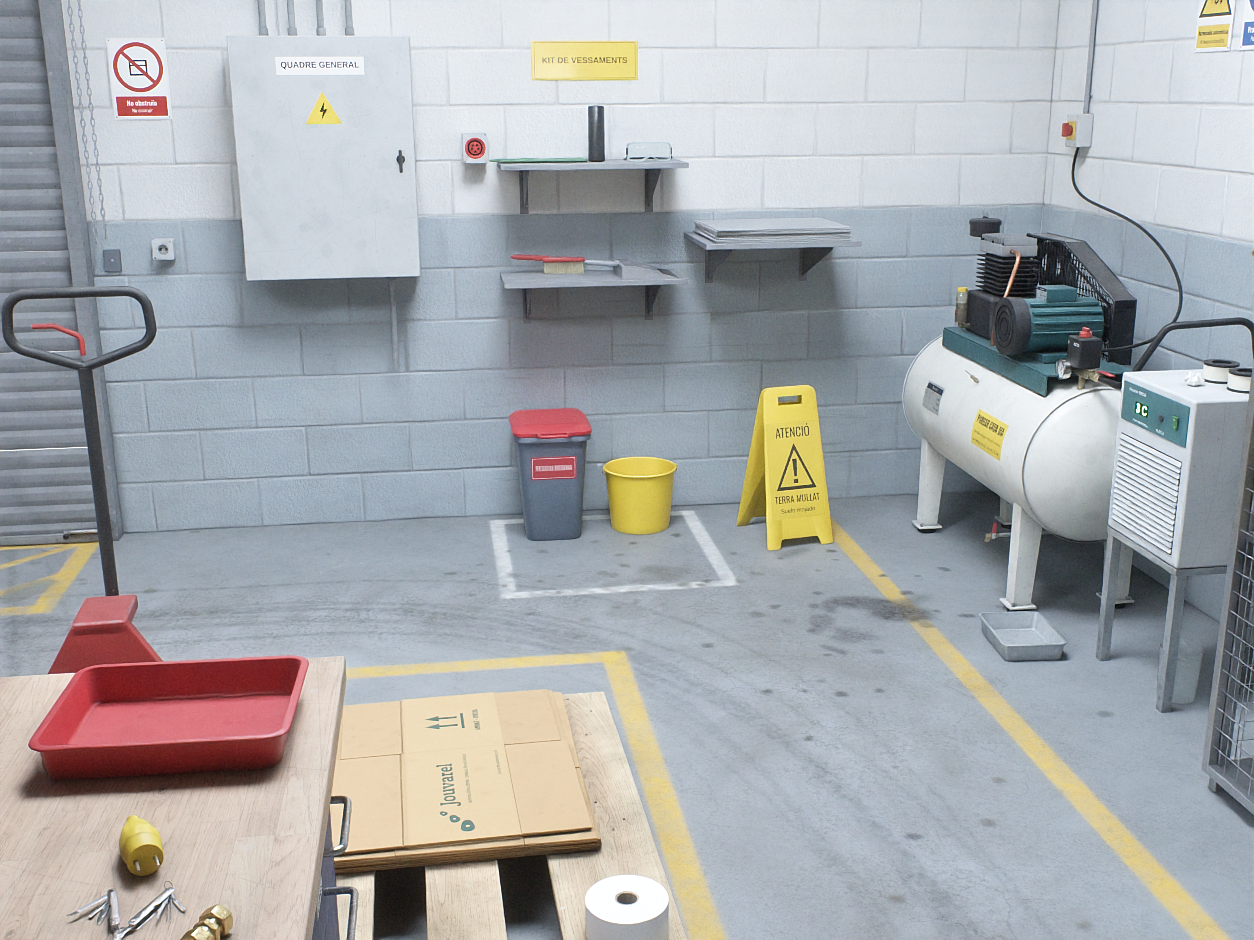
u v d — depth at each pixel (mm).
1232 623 3137
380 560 4894
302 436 5200
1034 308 4283
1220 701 3192
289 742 1659
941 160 5265
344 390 5174
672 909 2562
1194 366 4352
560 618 4349
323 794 1537
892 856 2994
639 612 4396
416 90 4908
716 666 3982
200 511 5223
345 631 4254
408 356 5176
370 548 5022
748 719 3647
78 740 1658
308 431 5198
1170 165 4444
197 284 4986
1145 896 2842
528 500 5036
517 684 3869
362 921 2530
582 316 5233
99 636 3303
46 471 5022
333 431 5212
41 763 1610
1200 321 3763
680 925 2513
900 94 5170
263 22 4704
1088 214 5014
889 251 5336
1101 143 4887
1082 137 4943
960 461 4710
